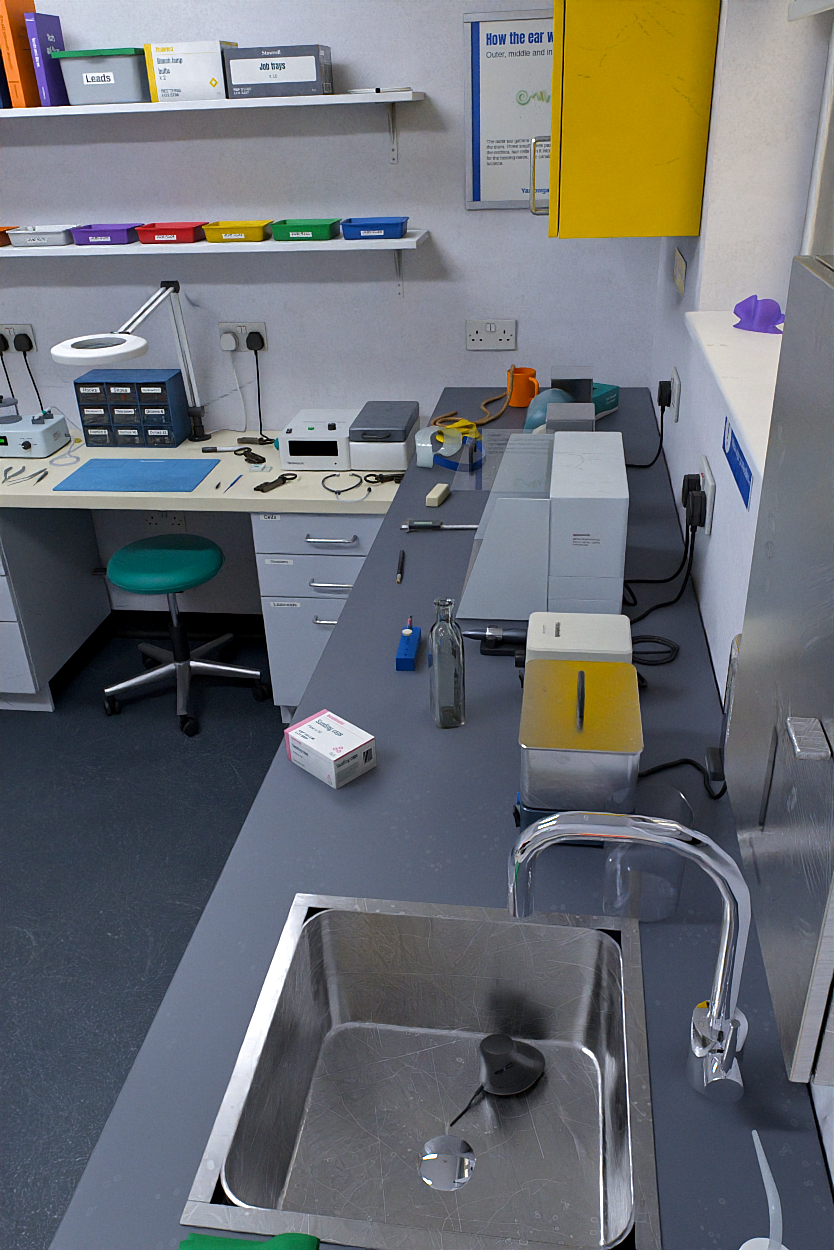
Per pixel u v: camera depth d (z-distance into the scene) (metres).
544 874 1.111
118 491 2.694
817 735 0.456
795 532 0.534
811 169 1.707
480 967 1.079
